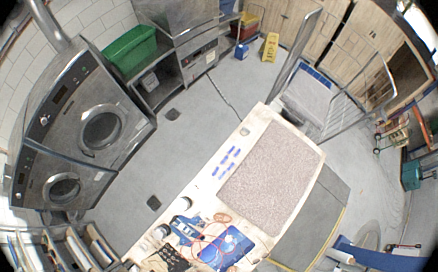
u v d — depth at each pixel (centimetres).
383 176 158.8
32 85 46.8
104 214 145.2
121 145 143.1
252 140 94.7
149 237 70.8
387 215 123.1
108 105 95.8
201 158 179.0
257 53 253.6
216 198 81.7
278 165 86.8
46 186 56.0
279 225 72.6
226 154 91.3
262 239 71.8
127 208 152.3
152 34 111.7
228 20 161.1
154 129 187.0
